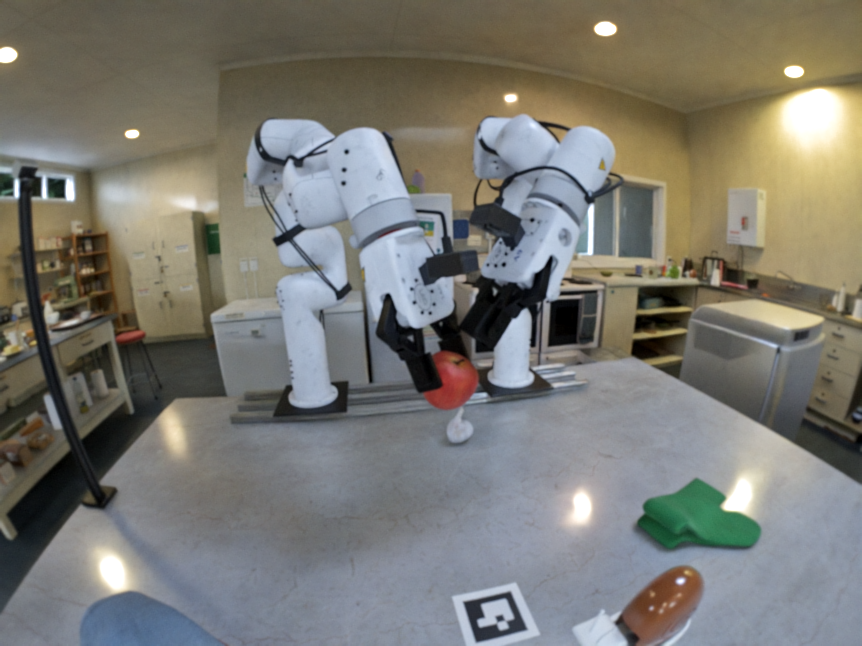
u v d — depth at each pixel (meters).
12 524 0.973
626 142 3.187
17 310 2.417
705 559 0.344
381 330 0.343
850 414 1.500
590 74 2.825
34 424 1.563
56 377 0.397
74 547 0.334
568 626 0.305
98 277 4.493
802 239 2.115
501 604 0.351
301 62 2.486
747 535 0.341
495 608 0.346
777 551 0.302
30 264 0.340
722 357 1.455
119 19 1.216
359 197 0.370
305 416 0.820
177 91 2.567
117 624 0.184
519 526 0.482
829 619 0.158
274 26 1.923
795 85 1.676
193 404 0.876
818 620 0.168
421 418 0.827
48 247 3.123
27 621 0.175
